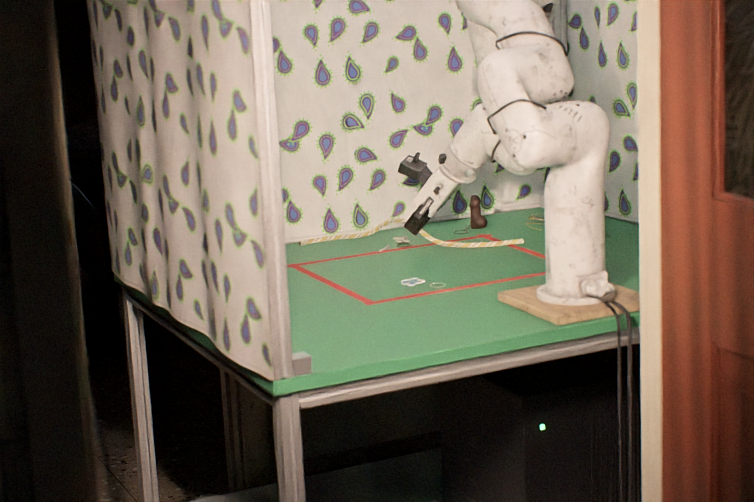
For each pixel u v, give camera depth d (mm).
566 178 2388
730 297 1838
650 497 2123
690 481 1972
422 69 3082
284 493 2196
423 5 3056
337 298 2574
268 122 2072
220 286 2258
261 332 2149
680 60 1868
